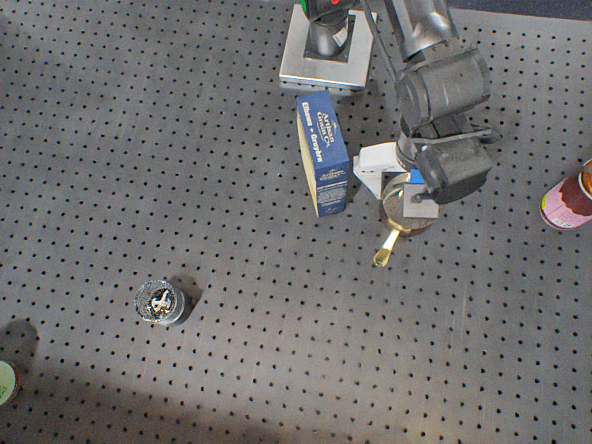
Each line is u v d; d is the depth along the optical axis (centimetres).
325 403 70.9
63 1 94.7
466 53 44.2
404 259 76.2
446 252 76.0
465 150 47.9
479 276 74.7
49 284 78.8
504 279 74.3
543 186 78.0
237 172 82.2
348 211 79.0
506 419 68.8
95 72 89.7
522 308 73.7
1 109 88.7
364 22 86.9
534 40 85.6
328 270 76.4
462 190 51.0
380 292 74.9
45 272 79.4
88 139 85.9
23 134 87.0
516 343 71.6
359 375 71.7
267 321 74.8
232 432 70.7
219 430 70.9
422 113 44.9
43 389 74.2
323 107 61.3
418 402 70.2
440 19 44.1
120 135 85.7
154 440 71.1
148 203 81.7
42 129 87.0
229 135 84.3
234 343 74.2
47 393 74.0
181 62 89.1
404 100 47.8
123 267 78.8
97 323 76.5
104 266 79.1
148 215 81.1
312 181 67.1
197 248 78.9
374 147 62.7
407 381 71.1
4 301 78.5
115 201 82.2
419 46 44.2
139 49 90.5
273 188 81.0
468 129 48.7
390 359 72.1
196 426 71.2
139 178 83.1
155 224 80.5
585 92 82.1
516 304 73.1
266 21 90.4
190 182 82.3
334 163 59.1
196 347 74.4
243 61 88.3
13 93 89.5
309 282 76.1
